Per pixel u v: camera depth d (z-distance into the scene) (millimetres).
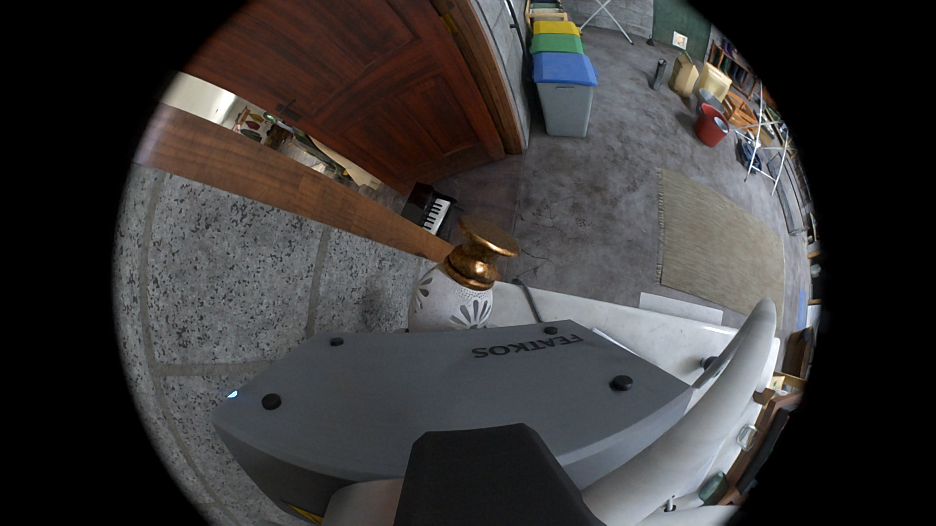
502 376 58
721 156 662
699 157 781
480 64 633
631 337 321
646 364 50
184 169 53
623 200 1048
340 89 593
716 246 746
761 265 497
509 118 987
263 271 161
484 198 1382
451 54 559
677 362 272
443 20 403
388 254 349
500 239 116
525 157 1303
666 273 912
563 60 716
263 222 151
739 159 543
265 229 155
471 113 922
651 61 842
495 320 422
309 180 211
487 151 1252
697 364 248
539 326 98
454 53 555
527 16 803
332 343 78
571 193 1175
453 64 613
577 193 1161
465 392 51
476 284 119
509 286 422
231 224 117
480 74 704
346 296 281
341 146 941
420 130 992
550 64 743
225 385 110
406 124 926
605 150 1098
